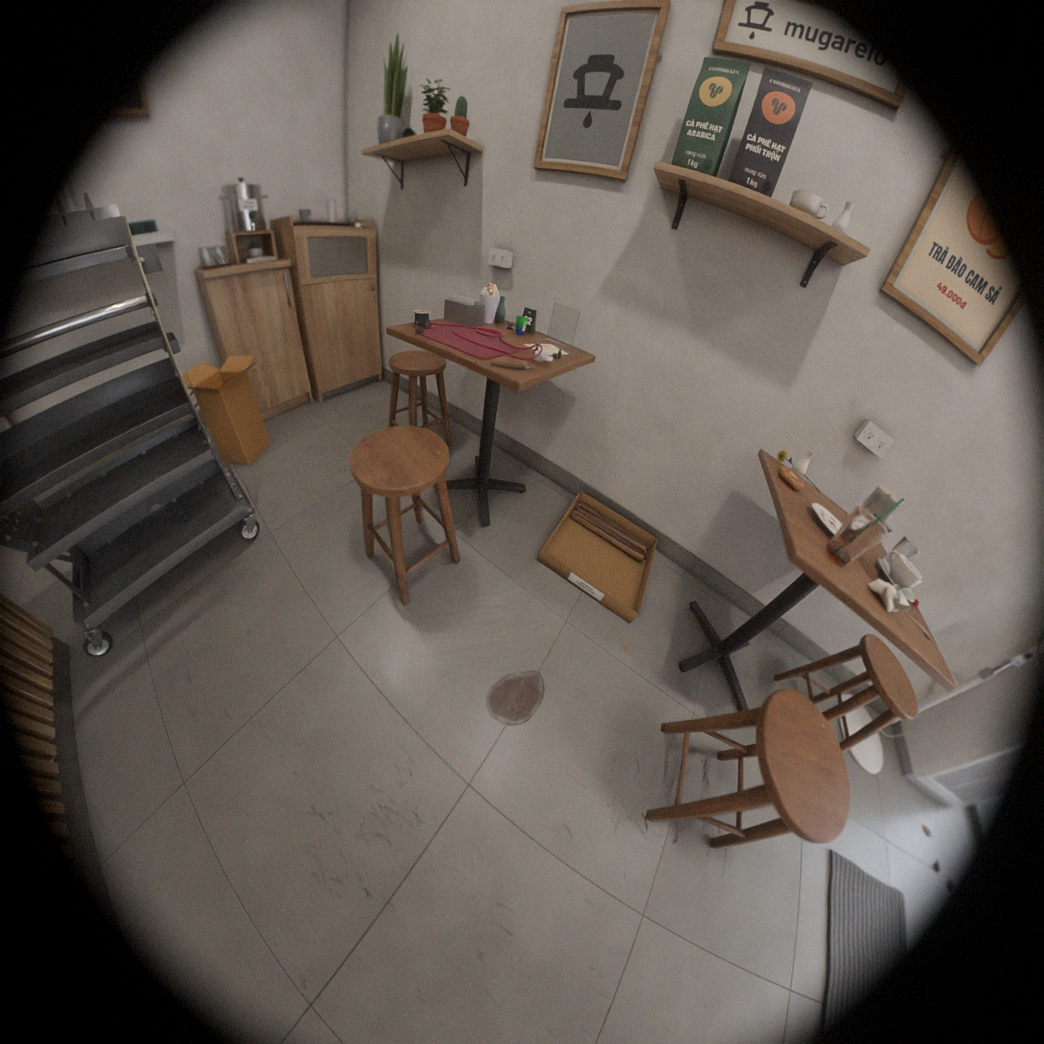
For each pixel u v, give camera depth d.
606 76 0.554
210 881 0.317
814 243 0.495
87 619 0.421
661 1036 0.271
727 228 0.645
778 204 0.456
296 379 1.501
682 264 0.780
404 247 1.371
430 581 1.031
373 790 0.575
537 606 1.055
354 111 1.021
